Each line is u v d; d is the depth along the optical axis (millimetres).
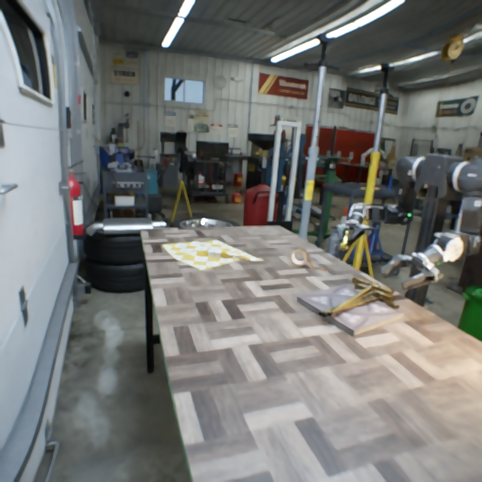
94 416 1457
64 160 2060
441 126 10252
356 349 717
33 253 1282
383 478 422
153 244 1343
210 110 9495
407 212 1409
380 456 453
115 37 7599
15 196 1062
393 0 5013
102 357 1880
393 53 7475
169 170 8747
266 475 419
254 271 1124
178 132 9170
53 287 1648
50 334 1424
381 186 3563
